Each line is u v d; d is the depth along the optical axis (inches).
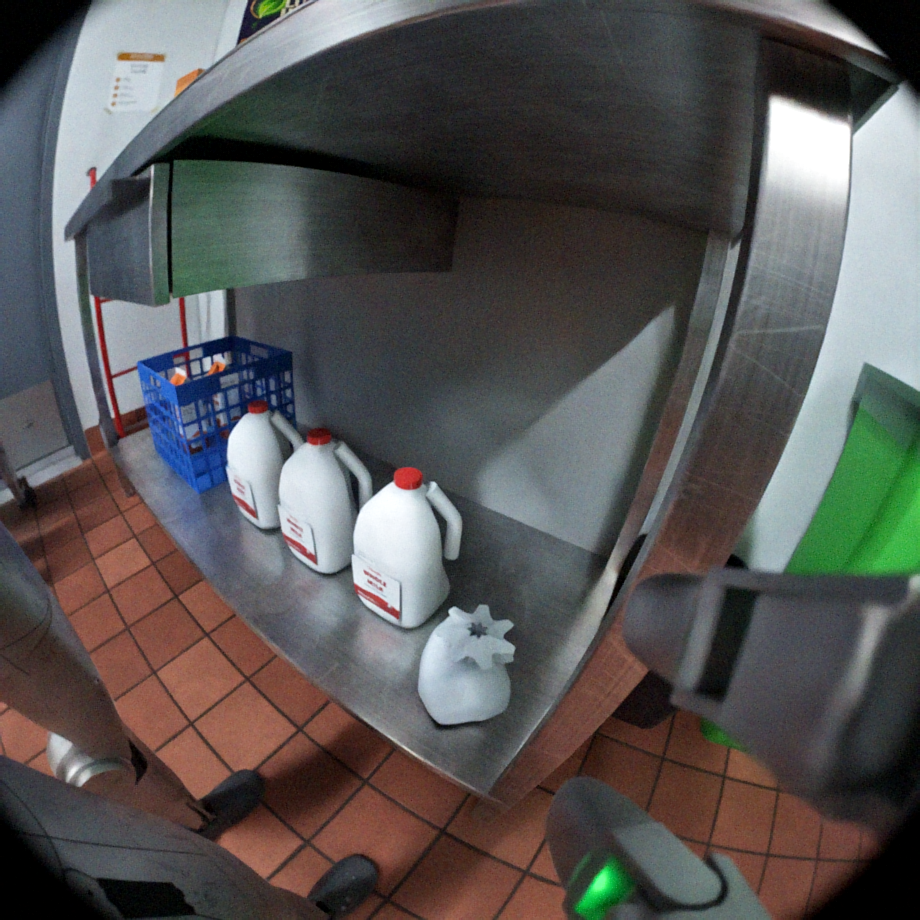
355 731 23.65
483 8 3.04
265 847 14.40
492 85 6.72
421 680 18.63
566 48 4.44
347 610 24.71
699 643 2.19
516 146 11.86
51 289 32.88
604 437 30.17
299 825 16.47
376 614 24.78
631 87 5.36
